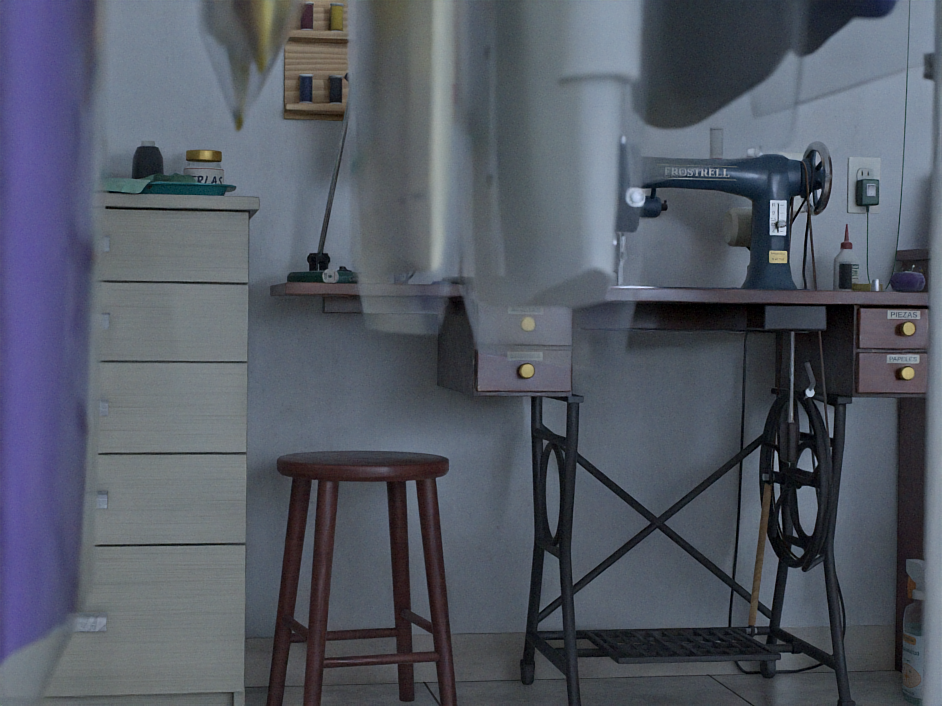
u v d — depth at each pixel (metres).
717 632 3.276
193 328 2.818
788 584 3.455
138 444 2.807
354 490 3.296
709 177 3.105
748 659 3.038
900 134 3.474
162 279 2.807
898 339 2.981
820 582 3.467
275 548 3.272
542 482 3.174
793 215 3.438
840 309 3.043
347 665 2.862
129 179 2.886
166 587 2.820
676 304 3.310
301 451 3.276
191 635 2.830
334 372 3.283
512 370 2.862
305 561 3.282
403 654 2.899
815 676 3.412
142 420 2.807
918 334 2.988
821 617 3.470
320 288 2.798
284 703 3.120
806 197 3.156
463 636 3.330
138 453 2.826
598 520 3.382
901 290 3.035
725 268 3.416
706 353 3.413
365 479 2.843
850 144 3.456
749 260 3.424
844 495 3.472
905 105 3.449
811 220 3.445
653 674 3.400
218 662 2.838
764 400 3.437
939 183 1.275
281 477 3.270
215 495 2.831
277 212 3.257
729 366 3.422
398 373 3.305
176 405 2.816
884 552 3.490
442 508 3.327
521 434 3.351
